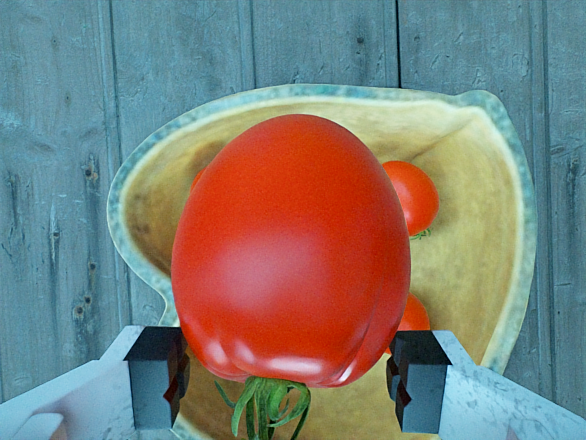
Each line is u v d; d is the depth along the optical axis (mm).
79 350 450
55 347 451
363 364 83
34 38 438
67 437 76
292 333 73
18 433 65
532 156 421
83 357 450
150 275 289
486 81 420
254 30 428
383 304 81
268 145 87
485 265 318
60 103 440
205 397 326
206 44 431
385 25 422
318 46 426
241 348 76
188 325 83
